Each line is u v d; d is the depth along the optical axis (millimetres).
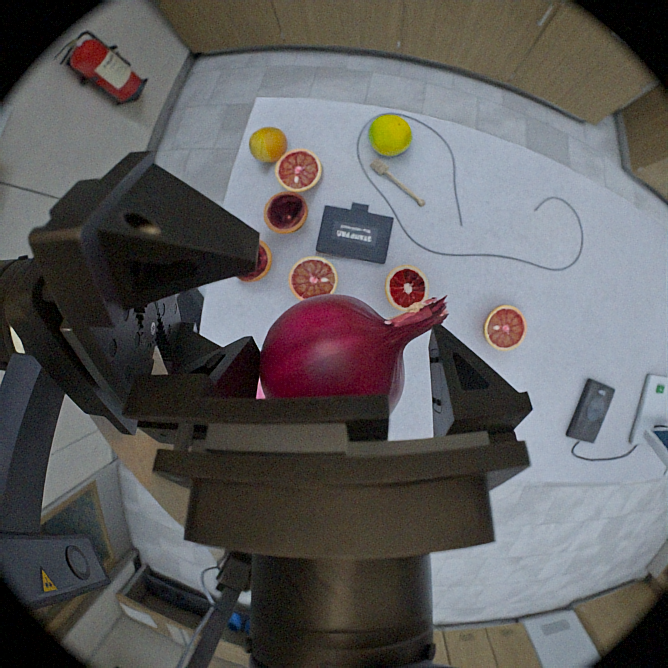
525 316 473
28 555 50
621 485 1416
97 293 57
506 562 1530
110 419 113
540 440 496
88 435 1288
